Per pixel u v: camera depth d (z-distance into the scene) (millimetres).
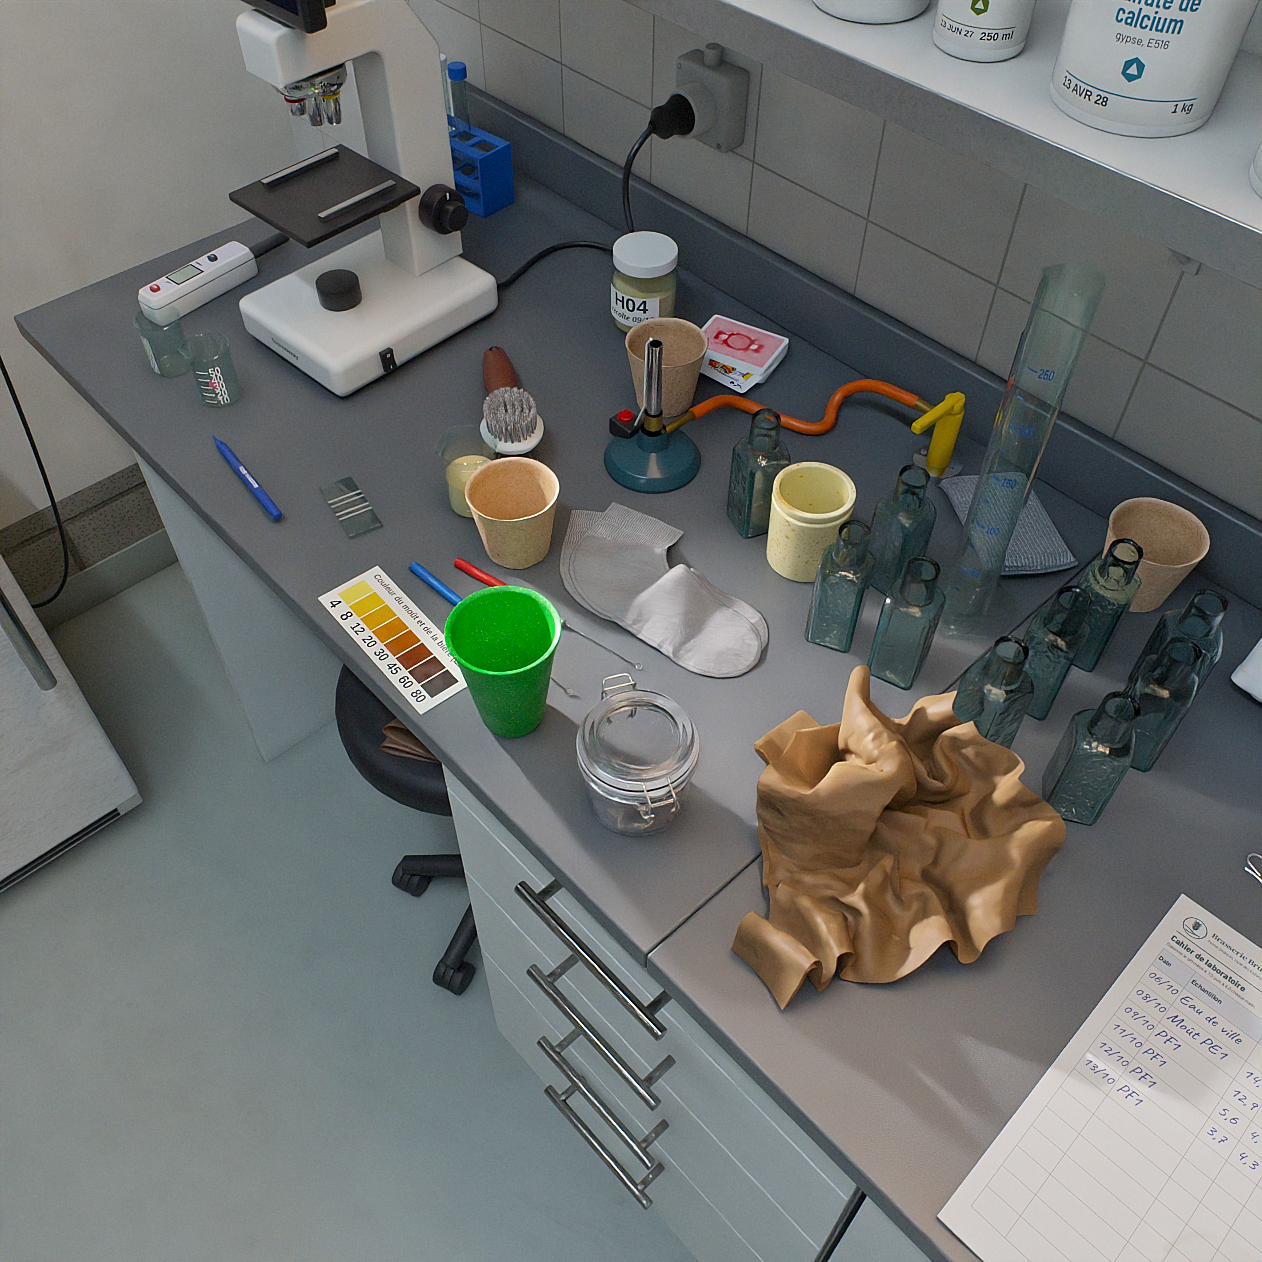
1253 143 704
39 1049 1641
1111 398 1015
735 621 975
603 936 975
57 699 1581
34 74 1594
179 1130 1572
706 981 776
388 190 1103
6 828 1651
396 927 1765
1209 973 780
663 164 1285
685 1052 975
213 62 1755
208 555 1604
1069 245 968
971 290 1065
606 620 981
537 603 860
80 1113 1585
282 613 1773
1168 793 874
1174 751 899
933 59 776
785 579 1013
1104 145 702
